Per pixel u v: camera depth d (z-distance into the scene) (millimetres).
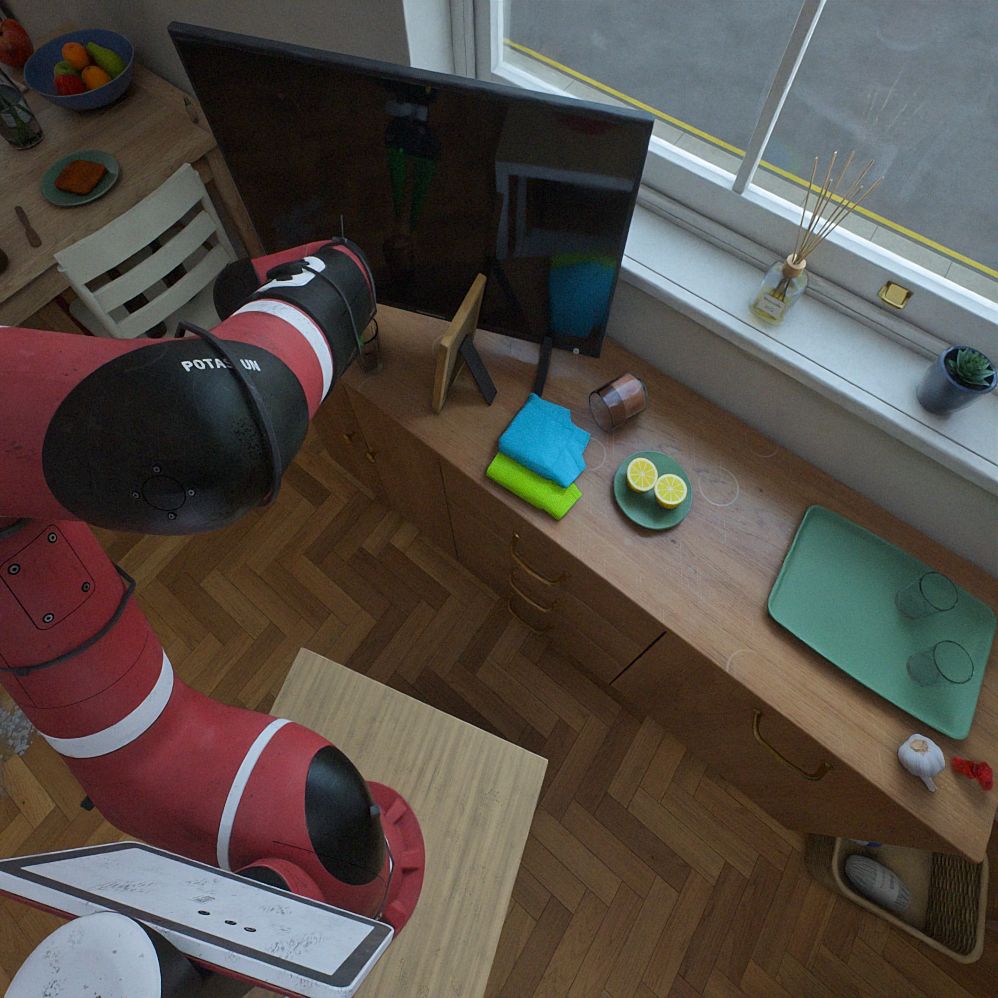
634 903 1433
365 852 553
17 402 280
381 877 602
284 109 830
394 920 777
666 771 1559
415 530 1856
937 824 803
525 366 1137
